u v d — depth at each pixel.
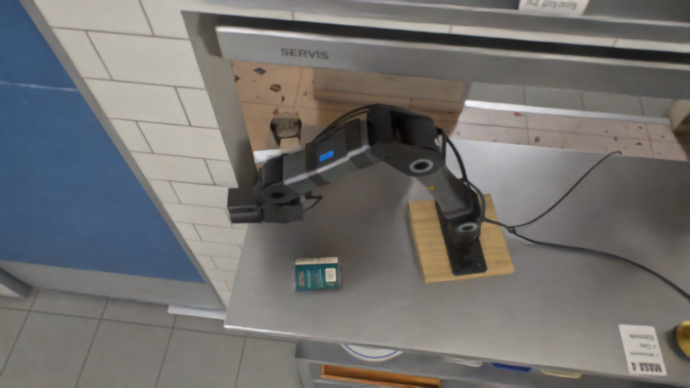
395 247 1.095
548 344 0.990
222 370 1.902
